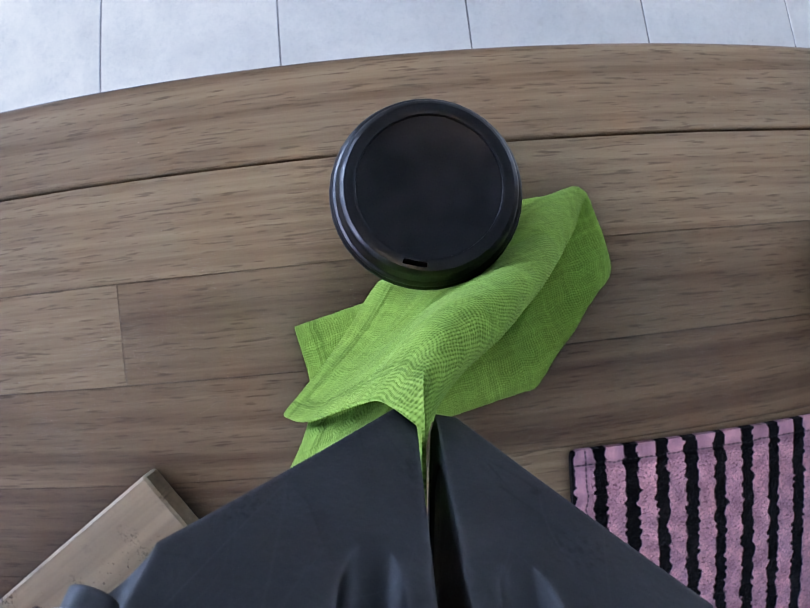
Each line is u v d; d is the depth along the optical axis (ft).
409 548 0.209
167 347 0.908
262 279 0.912
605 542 0.230
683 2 3.987
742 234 0.926
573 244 0.888
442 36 3.952
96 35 3.909
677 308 0.923
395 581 0.193
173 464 0.907
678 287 0.923
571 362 0.919
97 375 0.906
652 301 0.922
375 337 0.828
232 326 0.910
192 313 0.909
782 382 0.926
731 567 0.908
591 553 0.221
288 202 0.913
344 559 0.196
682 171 0.925
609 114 0.923
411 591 0.185
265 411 0.910
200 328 0.909
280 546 0.196
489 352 0.895
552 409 0.918
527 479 0.277
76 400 0.905
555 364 0.919
